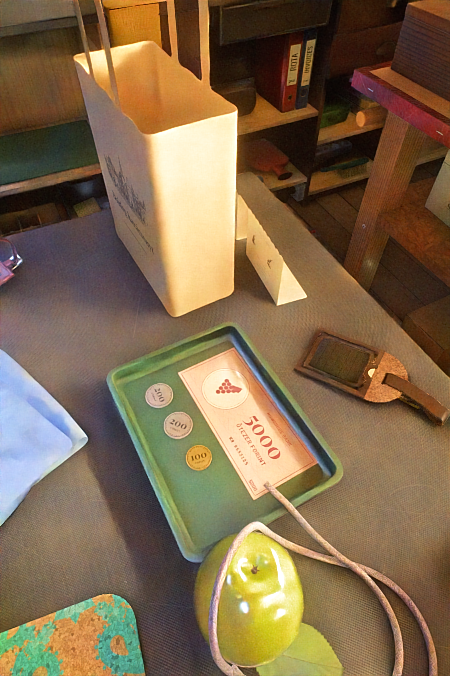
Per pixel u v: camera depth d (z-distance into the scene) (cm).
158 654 31.8
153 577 34.8
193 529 36.6
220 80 195.6
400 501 38.3
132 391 45.0
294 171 206.7
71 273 56.7
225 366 46.8
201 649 31.9
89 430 42.8
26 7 111.7
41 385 46.1
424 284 181.8
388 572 34.9
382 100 57.0
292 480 39.1
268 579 27.9
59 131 167.0
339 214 212.1
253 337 49.9
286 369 47.1
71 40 156.9
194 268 47.5
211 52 185.6
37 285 55.4
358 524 37.2
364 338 49.7
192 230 43.6
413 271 186.7
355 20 156.1
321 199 219.9
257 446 41.1
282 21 145.2
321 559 35.1
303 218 210.5
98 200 199.3
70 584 34.6
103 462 40.7
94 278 56.1
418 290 179.6
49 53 156.9
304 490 38.5
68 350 48.9
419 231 67.8
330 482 37.2
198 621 29.0
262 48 175.3
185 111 46.2
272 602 27.3
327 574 34.8
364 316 51.7
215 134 37.3
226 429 42.2
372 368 46.1
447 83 52.6
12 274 54.0
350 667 31.3
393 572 34.9
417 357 48.0
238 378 45.8
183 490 38.6
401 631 32.5
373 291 179.8
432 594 34.0
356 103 201.5
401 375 45.5
